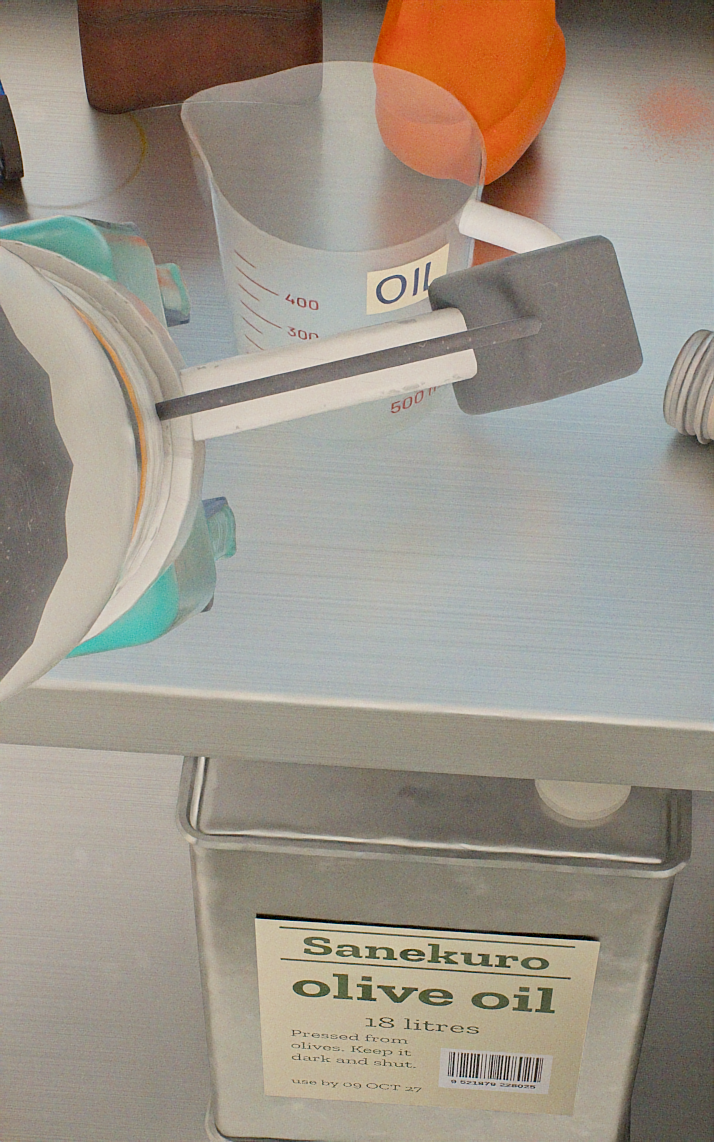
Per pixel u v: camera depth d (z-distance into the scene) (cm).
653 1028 156.0
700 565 90.0
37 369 31.8
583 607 88.7
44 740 88.7
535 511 91.3
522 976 131.9
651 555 90.2
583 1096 142.6
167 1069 153.2
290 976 133.3
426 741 87.3
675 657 87.6
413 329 42.0
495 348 41.7
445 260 86.6
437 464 92.4
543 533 90.7
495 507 91.3
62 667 86.4
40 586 31.5
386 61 96.7
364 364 40.2
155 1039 154.4
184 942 158.5
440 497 91.5
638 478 92.3
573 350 41.5
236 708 86.4
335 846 123.0
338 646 87.4
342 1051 139.7
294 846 122.9
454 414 93.9
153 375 41.1
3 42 105.4
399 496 91.5
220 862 124.9
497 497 91.6
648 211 100.7
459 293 42.0
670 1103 153.0
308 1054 140.2
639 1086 153.6
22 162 98.7
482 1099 143.3
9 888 160.4
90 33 99.7
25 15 106.5
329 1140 149.2
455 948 130.0
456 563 89.7
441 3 97.3
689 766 87.6
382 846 123.8
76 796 164.7
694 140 103.2
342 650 87.3
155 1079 152.8
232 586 88.8
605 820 124.7
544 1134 146.8
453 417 93.8
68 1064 153.2
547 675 86.9
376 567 89.5
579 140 103.0
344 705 86.0
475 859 122.8
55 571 31.9
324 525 90.5
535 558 90.0
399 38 96.6
